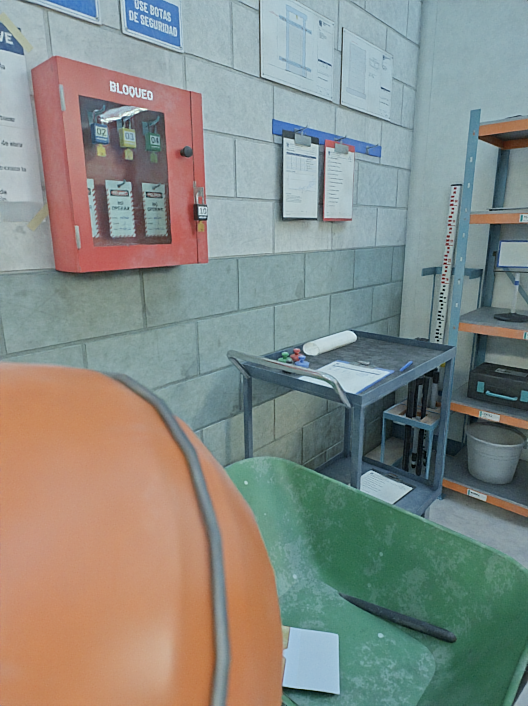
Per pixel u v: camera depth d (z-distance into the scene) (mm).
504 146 2119
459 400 2079
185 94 1195
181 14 1292
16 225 1070
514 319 1924
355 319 2301
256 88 1553
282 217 1714
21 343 1123
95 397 395
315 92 1774
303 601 1200
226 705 288
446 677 971
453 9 2183
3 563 251
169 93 1160
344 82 1899
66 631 251
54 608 254
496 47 2095
